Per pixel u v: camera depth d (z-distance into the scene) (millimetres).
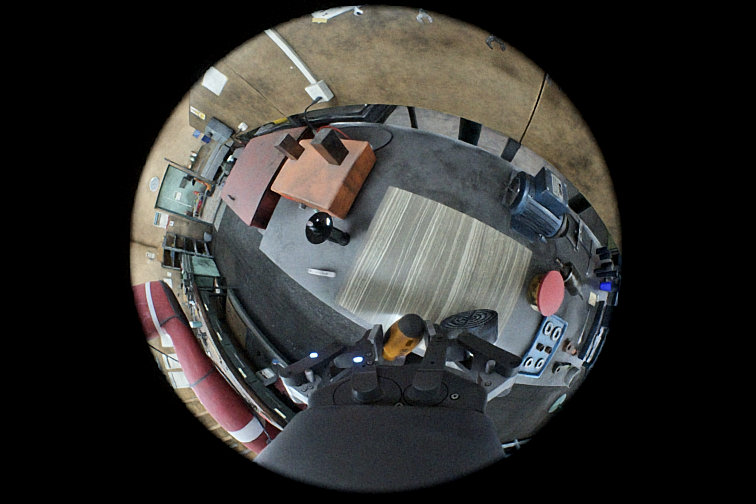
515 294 309
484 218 366
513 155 325
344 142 404
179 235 1625
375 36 110
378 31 91
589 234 192
